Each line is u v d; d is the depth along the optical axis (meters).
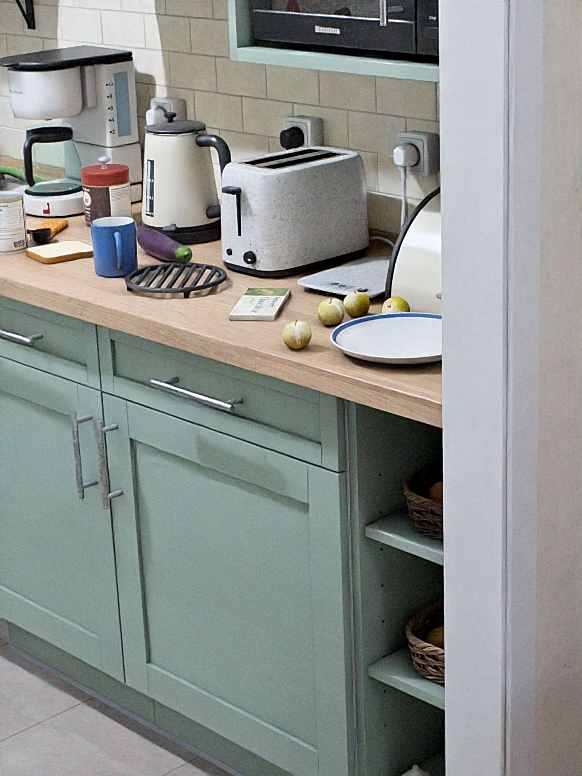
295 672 2.727
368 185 3.106
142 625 3.015
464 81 2.038
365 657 2.615
